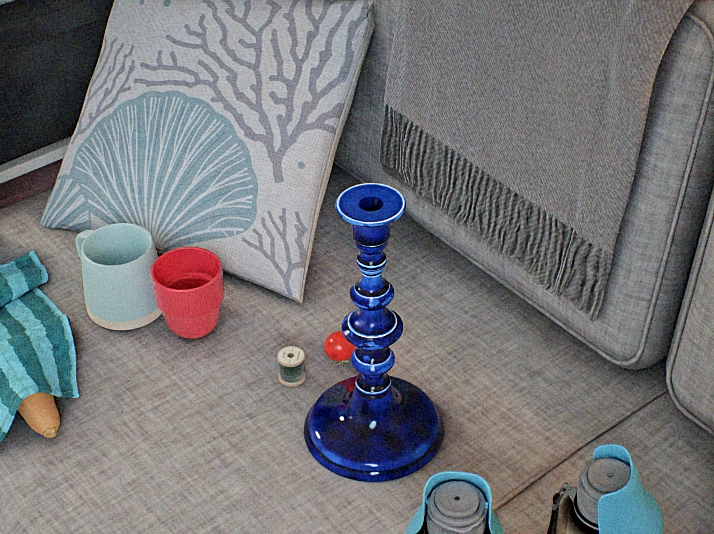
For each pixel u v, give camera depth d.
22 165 1.826
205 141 1.527
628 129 1.241
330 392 1.368
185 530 1.253
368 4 1.526
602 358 1.438
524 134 1.360
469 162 1.449
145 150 1.561
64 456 1.333
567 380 1.411
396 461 1.296
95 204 1.593
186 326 1.440
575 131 1.295
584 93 1.267
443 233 1.557
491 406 1.382
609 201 1.293
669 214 1.275
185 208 1.534
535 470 1.309
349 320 1.258
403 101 1.510
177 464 1.318
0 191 1.931
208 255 1.455
